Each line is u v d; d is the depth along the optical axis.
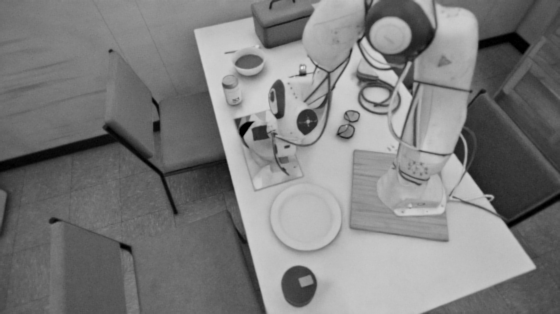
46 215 1.864
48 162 2.070
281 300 0.896
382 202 1.033
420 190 0.931
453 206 1.033
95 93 1.787
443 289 0.898
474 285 0.901
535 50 1.800
